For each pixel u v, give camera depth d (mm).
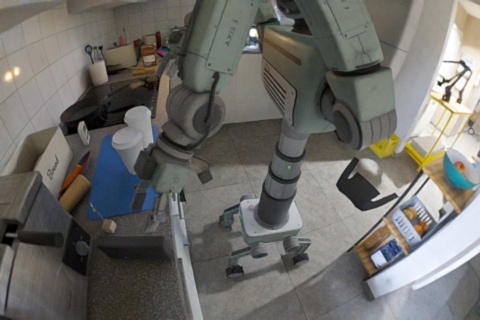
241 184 1743
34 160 547
